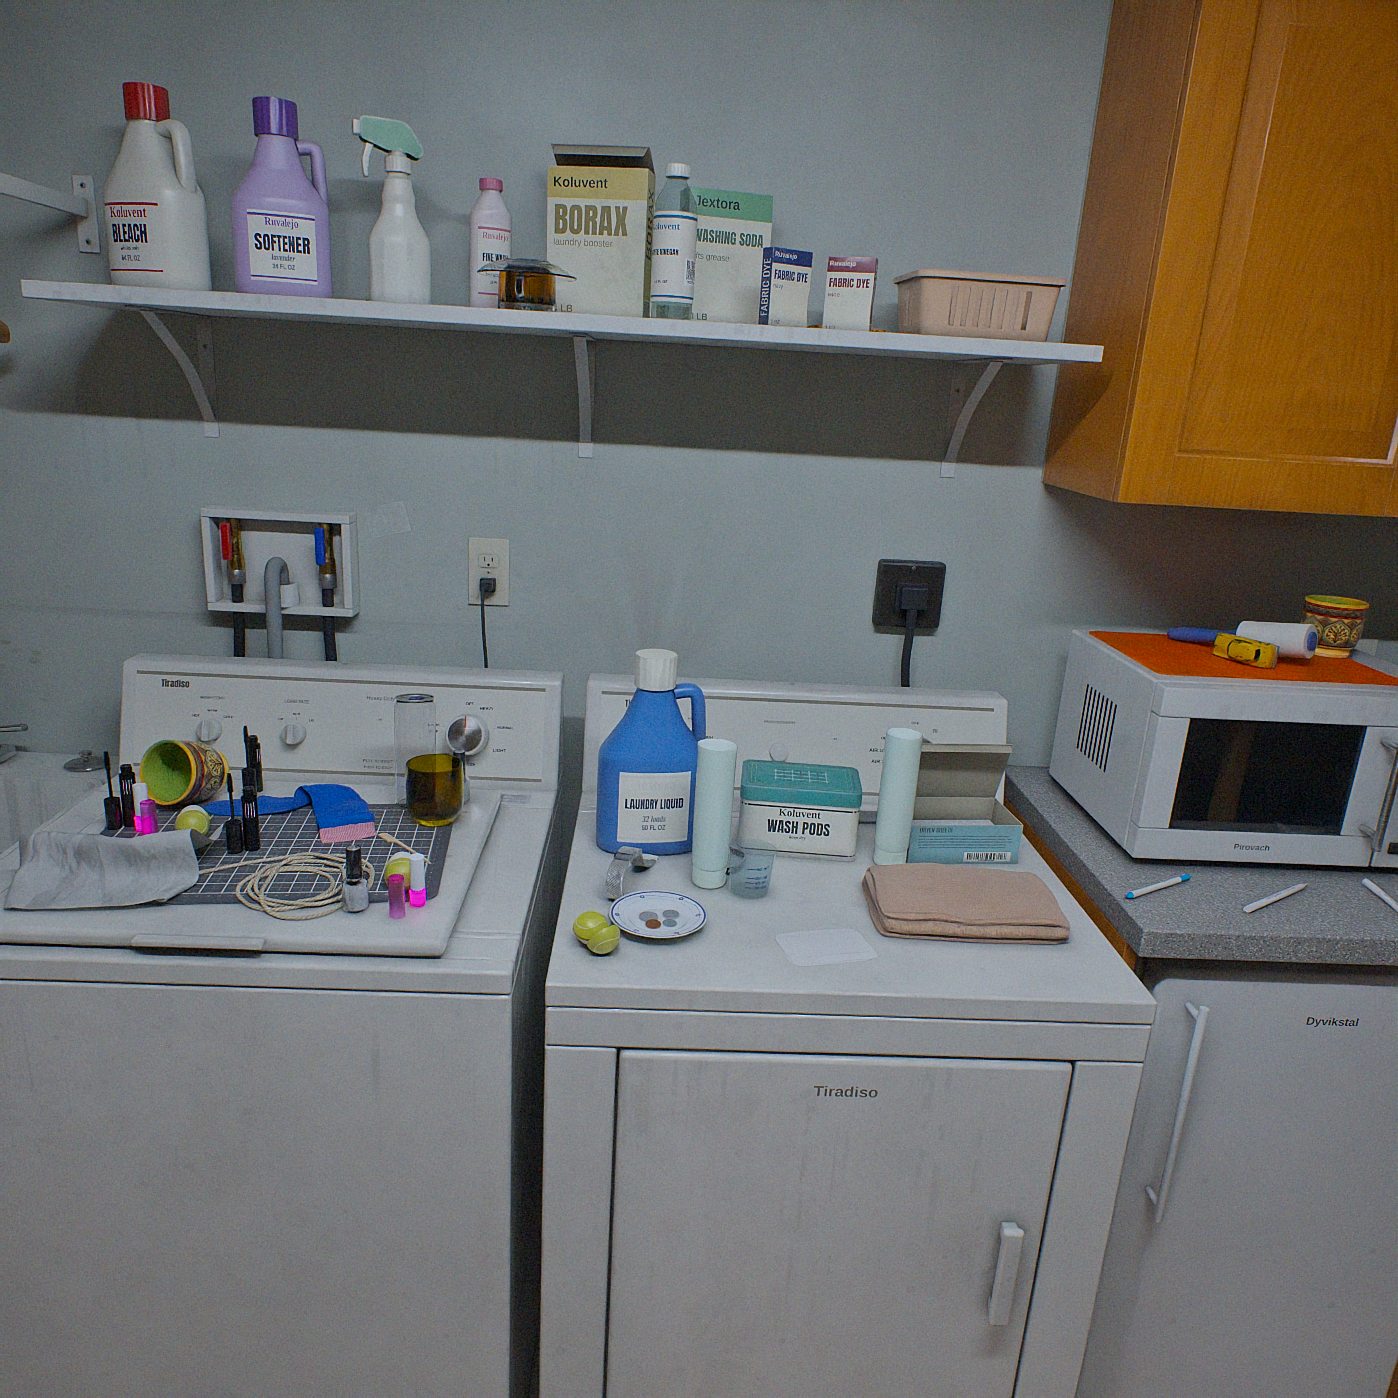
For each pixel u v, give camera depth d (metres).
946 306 1.518
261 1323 1.313
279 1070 1.209
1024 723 1.944
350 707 1.685
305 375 1.728
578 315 1.443
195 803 1.509
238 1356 1.327
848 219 1.686
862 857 1.525
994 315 1.528
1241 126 1.379
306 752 1.682
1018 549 1.850
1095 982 1.231
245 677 1.677
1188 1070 1.420
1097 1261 1.302
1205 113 1.366
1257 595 1.888
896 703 1.726
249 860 1.348
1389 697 1.495
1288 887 1.520
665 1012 1.181
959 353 1.474
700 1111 1.215
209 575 1.768
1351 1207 1.547
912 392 1.767
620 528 1.817
